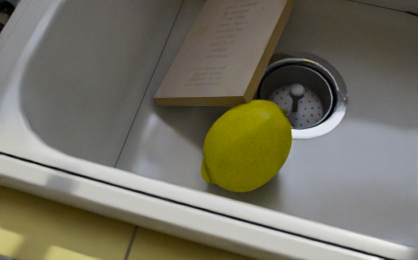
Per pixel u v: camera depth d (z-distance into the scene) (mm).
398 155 613
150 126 640
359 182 597
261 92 673
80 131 539
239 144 544
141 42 648
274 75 690
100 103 571
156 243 370
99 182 384
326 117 678
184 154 622
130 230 376
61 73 491
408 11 717
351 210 580
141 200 374
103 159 590
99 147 583
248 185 559
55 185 382
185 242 370
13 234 376
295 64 695
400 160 609
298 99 658
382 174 601
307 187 596
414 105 648
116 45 587
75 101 522
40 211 385
